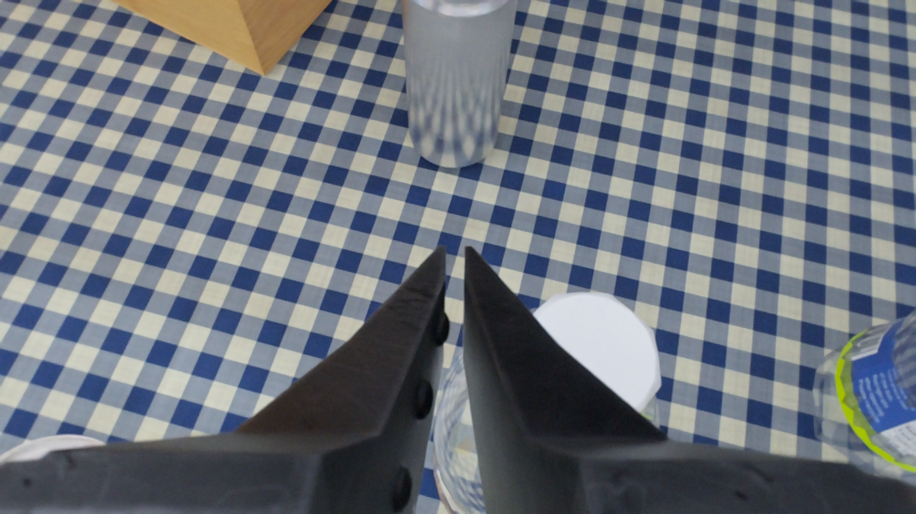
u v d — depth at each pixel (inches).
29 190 16.26
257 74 17.98
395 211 16.27
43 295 15.10
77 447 2.09
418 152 16.62
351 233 15.98
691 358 14.86
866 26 19.31
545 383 3.25
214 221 16.03
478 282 4.32
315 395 3.13
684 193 16.71
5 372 14.33
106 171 16.55
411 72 14.13
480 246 15.92
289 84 17.86
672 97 18.01
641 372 5.93
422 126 15.43
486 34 12.55
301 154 16.91
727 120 17.72
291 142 17.06
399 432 3.31
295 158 16.86
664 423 14.22
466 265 4.57
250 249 15.73
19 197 16.17
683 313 15.31
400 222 16.15
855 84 18.37
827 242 16.21
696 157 17.19
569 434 2.89
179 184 16.44
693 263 15.87
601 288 15.53
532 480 2.75
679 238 16.15
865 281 15.78
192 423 13.96
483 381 3.86
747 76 18.39
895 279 15.83
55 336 14.70
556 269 15.71
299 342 14.78
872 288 15.71
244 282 15.37
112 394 14.18
